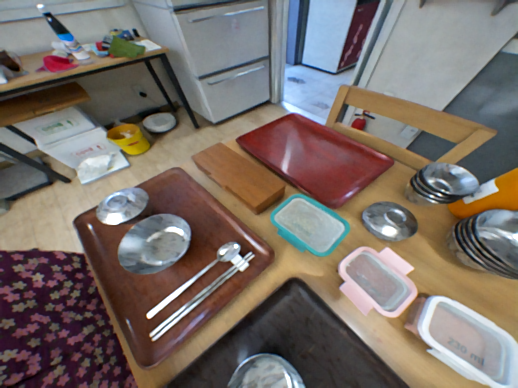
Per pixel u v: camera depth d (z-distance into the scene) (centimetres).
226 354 28.9
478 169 118.8
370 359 27.8
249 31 141.5
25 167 146.9
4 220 126.0
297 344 29.4
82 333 31.9
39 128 126.6
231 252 37.6
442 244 39.3
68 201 134.5
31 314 28.3
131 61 119.2
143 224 38.1
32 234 119.1
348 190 47.7
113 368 31.8
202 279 35.6
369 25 225.1
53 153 139.1
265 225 43.0
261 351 29.0
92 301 38.1
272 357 25.7
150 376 28.1
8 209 130.6
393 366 28.1
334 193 47.3
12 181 138.0
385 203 42.3
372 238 40.4
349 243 39.9
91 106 162.9
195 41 123.8
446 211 44.0
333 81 243.3
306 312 32.0
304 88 233.3
